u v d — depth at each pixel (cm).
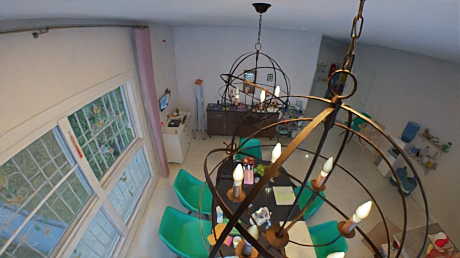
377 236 177.6
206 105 438.6
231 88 411.9
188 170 338.4
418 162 230.3
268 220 166.6
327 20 130.8
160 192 286.9
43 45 86.0
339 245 138.8
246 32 344.1
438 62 206.1
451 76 184.1
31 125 83.2
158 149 282.3
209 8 125.6
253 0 90.3
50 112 97.6
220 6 115.8
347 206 257.8
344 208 254.9
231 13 152.6
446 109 197.6
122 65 185.2
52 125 101.7
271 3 94.3
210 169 343.0
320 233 170.8
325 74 707.3
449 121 192.0
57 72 101.1
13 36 64.5
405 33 97.6
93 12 100.0
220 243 25.2
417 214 220.1
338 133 478.3
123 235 196.0
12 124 71.0
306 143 430.1
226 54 370.8
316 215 248.1
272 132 420.3
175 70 391.3
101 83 151.2
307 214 189.3
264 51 362.5
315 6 85.8
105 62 154.9
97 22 134.0
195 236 181.6
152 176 295.0
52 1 54.4
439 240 105.9
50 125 99.5
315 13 107.9
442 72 200.5
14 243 65.1
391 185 289.0
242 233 23.6
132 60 205.8
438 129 213.3
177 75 400.7
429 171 225.5
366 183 300.7
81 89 127.3
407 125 284.6
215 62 381.2
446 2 28.4
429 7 37.2
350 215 241.7
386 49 332.6
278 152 58.5
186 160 364.9
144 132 252.3
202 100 409.5
